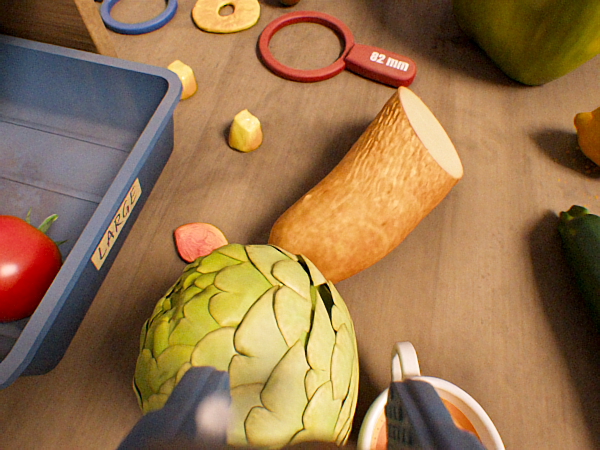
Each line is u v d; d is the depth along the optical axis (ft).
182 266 0.914
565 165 1.065
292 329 0.492
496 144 1.104
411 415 0.256
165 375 0.474
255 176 1.047
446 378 0.787
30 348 0.625
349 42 1.297
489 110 1.173
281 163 1.070
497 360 0.805
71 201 0.999
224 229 0.964
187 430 0.229
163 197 1.013
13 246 0.736
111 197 0.774
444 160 0.856
